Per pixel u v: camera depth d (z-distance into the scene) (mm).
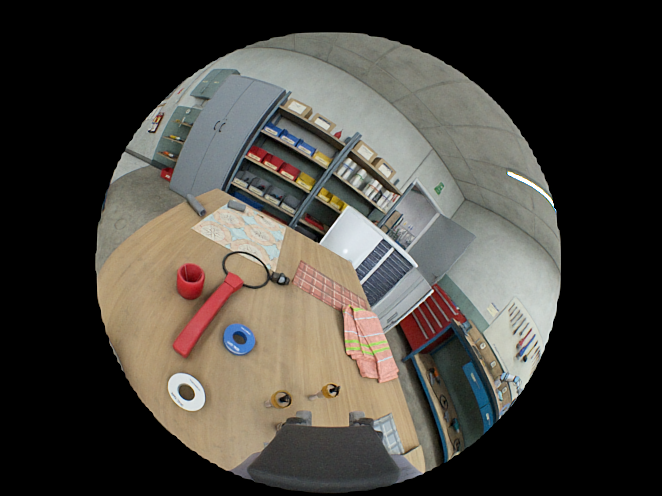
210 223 409
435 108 1083
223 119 1177
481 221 2115
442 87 648
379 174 1847
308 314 404
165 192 1351
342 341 397
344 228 1594
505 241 1599
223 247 383
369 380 332
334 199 2221
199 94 879
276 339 292
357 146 1660
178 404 84
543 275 790
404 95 1215
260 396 184
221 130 1256
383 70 898
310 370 278
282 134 1463
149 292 166
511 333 1071
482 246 1996
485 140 877
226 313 263
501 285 1502
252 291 346
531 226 1003
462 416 981
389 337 2155
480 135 884
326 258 742
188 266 228
